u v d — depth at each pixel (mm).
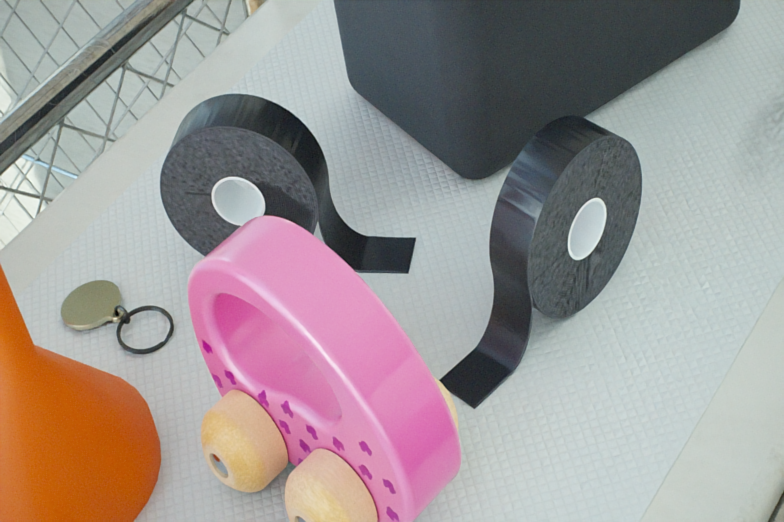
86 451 644
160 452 687
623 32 802
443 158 796
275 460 647
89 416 650
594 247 705
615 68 811
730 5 849
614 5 788
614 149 686
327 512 607
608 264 720
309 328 585
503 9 738
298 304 589
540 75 777
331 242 754
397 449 589
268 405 642
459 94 756
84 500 642
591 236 707
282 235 610
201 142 723
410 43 767
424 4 734
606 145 679
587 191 682
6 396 633
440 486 614
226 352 651
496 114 770
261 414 644
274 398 637
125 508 653
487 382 691
